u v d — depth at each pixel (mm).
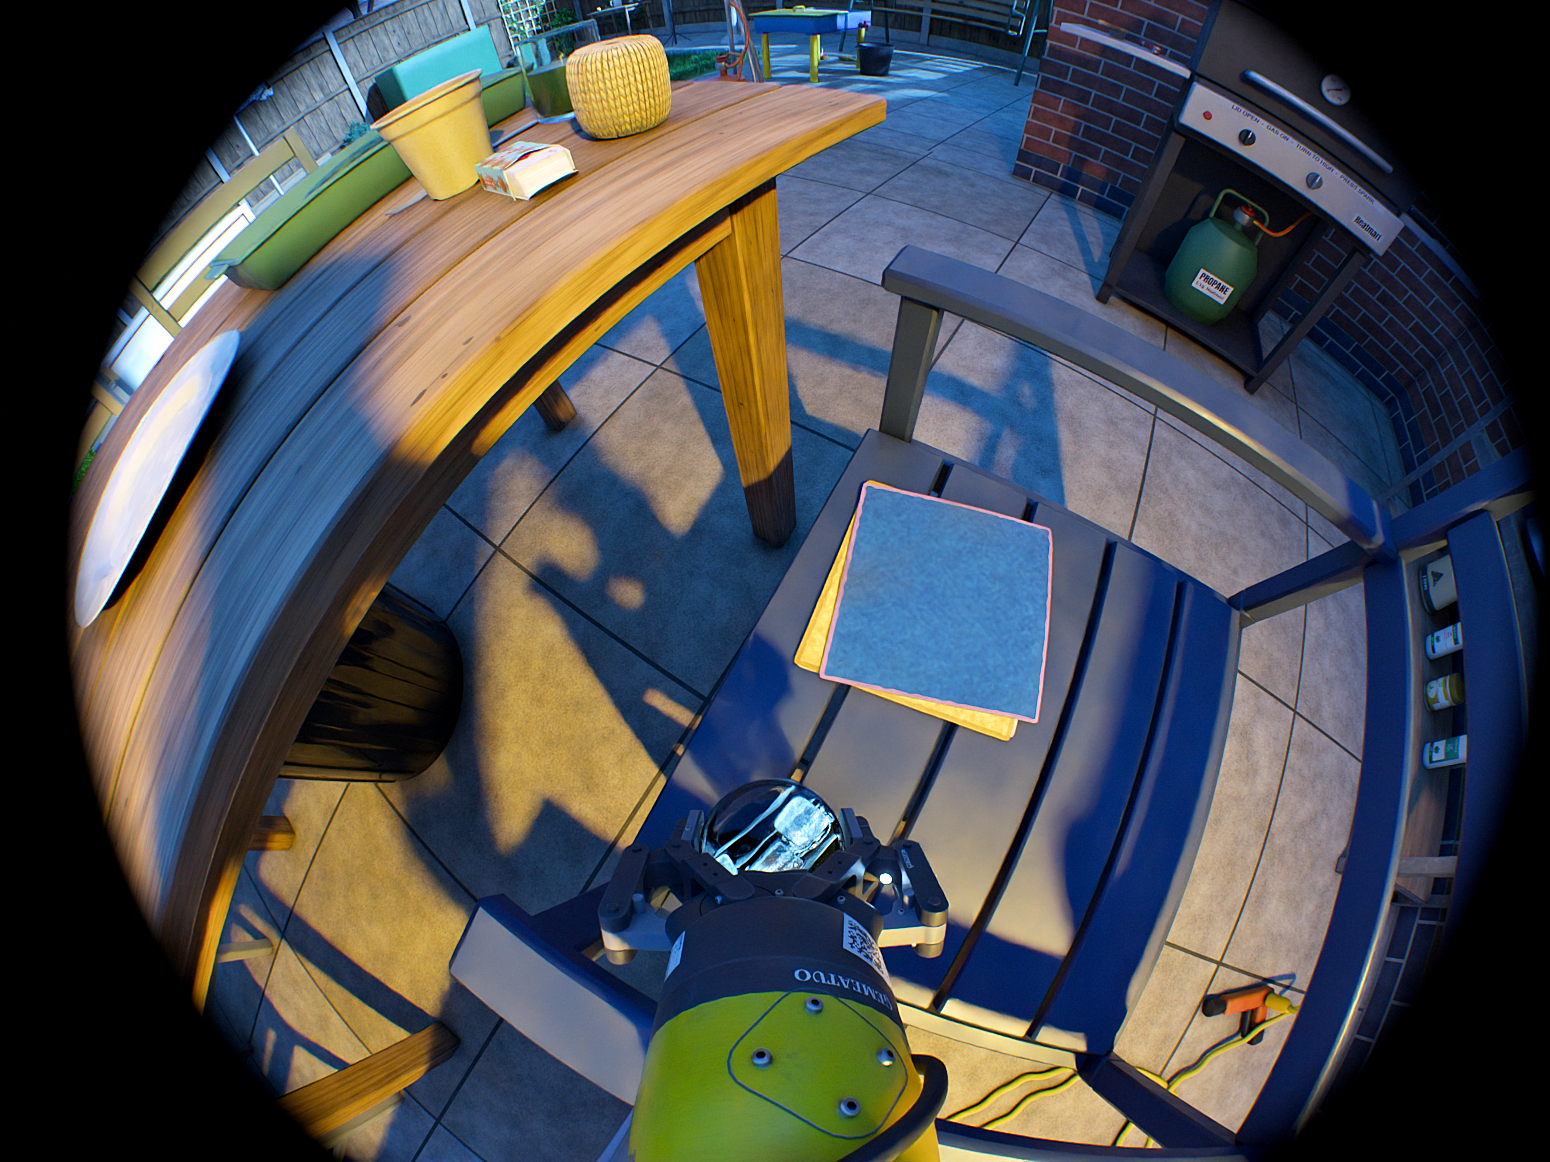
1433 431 900
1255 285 1109
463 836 737
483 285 185
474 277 189
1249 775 742
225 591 126
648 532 968
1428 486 916
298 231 222
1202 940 625
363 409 158
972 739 391
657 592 919
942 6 2484
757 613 901
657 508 988
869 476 489
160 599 126
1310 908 604
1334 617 862
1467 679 141
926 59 2853
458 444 247
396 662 650
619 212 203
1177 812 354
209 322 261
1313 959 551
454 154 218
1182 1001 579
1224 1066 493
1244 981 570
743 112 269
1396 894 552
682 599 913
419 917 666
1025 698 397
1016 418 1071
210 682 111
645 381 1130
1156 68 890
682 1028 87
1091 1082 261
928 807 372
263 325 216
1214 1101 458
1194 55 576
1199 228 961
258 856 661
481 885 703
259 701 123
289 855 677
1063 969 317
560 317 191
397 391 160
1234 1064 489
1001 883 350
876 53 2236
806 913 130
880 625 424
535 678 856
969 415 1072
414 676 696
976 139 1848
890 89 2251
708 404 1092
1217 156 852
